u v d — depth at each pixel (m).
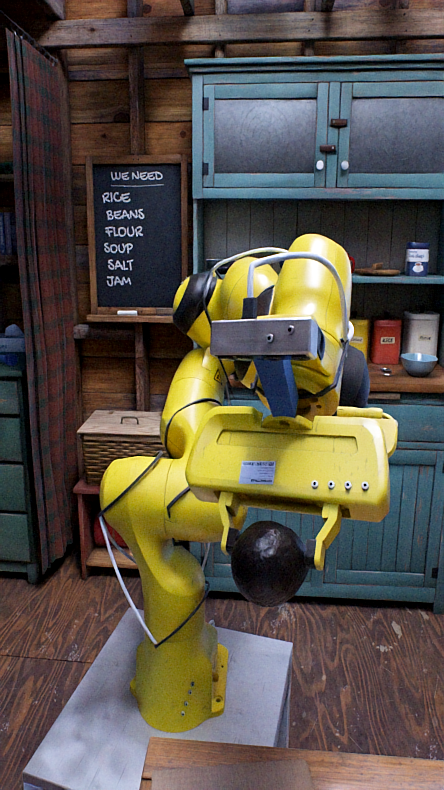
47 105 2.235
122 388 2.829
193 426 0.902
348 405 0.639
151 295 2.553
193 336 1.020
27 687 1.878
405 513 2.187
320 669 1.970
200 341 1.021
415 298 2.444
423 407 2.084
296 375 0.518
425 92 2.000
